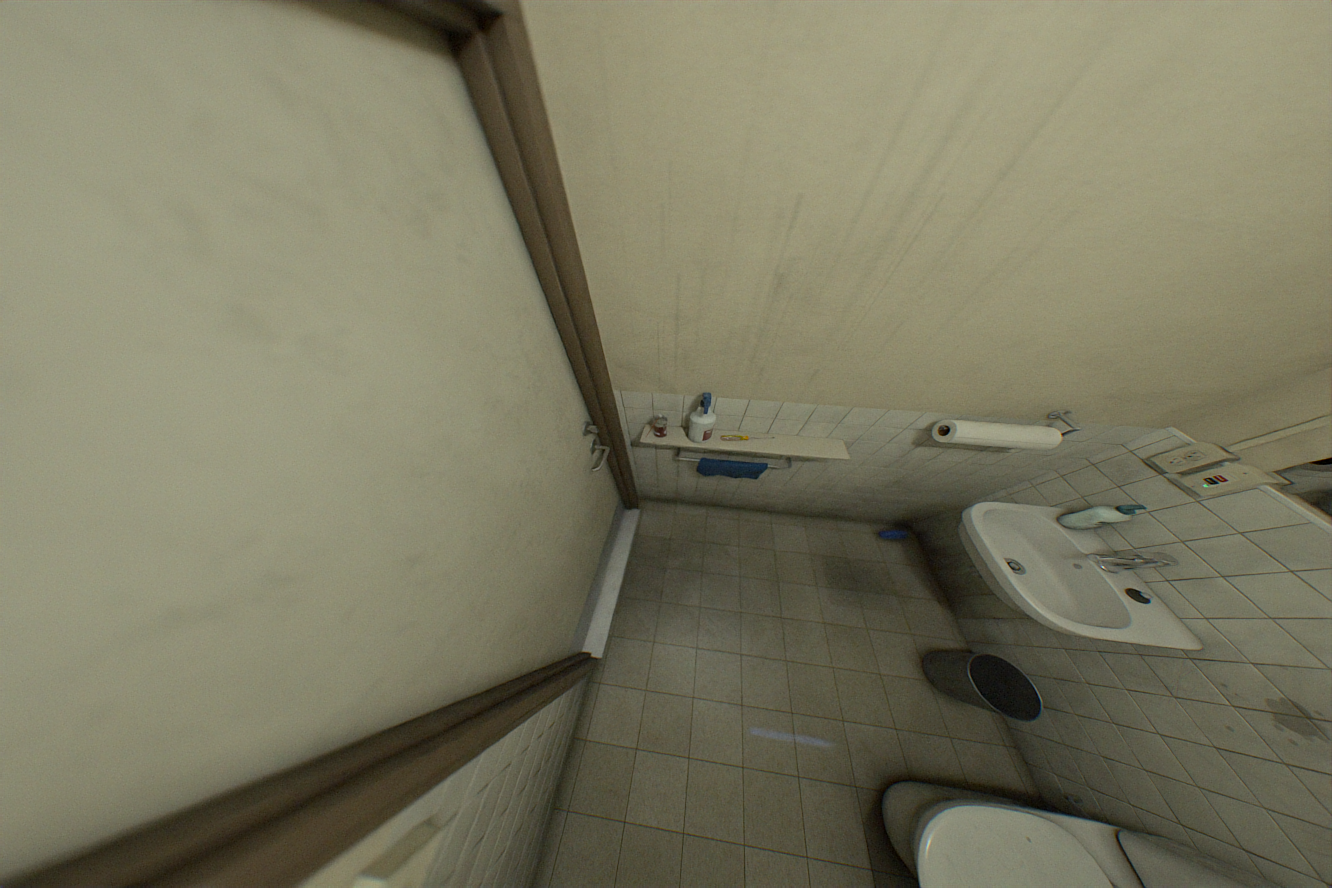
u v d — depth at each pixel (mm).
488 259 477
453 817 485
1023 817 791
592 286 723
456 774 477
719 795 1070
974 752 1148
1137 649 900
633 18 391
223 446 233
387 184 320
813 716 1221
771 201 540
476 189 435
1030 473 1203
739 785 1087
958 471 1252
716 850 985
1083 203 494
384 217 322
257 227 235
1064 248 550
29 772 177
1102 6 347
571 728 1128
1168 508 879
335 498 313
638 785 1087
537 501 749
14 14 148
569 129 489
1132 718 891
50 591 176
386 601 386
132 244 186
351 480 326
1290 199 463
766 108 445
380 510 362
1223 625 767
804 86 423
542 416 715
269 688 282
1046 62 384
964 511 1114
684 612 1496
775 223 568
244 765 272
